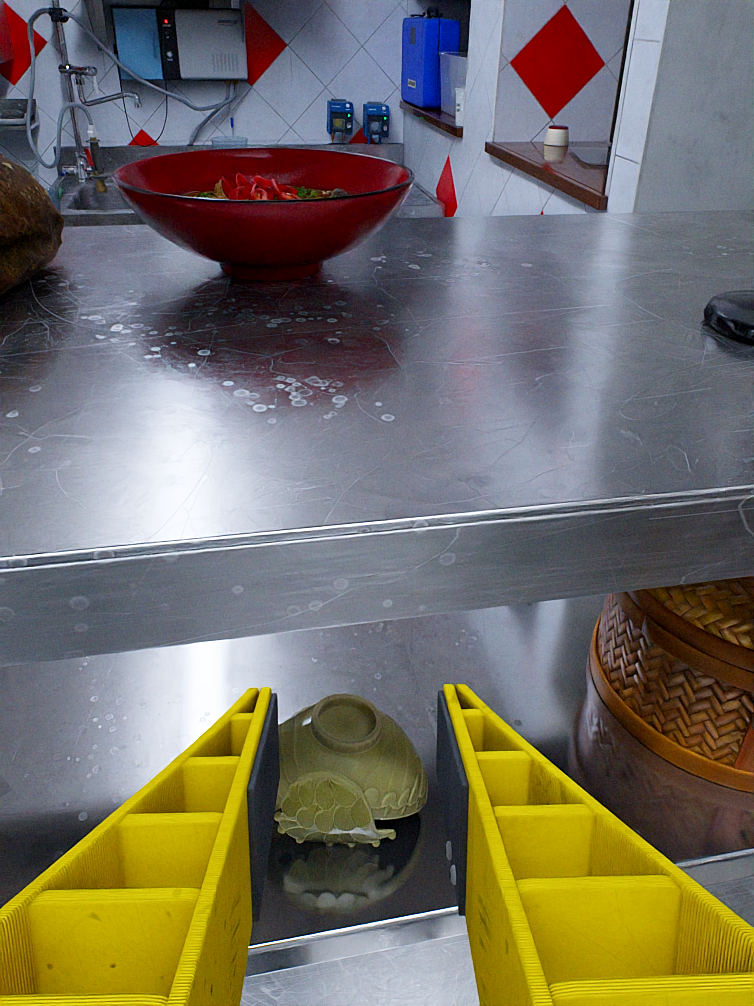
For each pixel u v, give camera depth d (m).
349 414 0.302
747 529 0.274
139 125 3.027
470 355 0.357
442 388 0.325
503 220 0.585
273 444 0.281
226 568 0.237
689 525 0.267
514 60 2.152
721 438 0.293
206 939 0.079
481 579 0.260
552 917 0.086
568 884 0.086
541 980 0.072
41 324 0.378
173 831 0.099
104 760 0.550
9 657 0.238
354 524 0.239
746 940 0.078
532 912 0.086
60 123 2.664
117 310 0.397
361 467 0.268
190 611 0.243
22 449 0.273
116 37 2.782
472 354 0.358
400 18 3.021
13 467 0.263
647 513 0.260
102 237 0.518
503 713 0.595
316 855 0.492
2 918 0.080
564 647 0.658
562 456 0.278
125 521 0.237
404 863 0.489
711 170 1.524
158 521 0.238
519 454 0.278
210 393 0.316
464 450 0.280
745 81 1.449
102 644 0.242
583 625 0.683
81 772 0.541
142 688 0.608
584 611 0.698
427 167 2.935
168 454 0.273
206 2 2.811
